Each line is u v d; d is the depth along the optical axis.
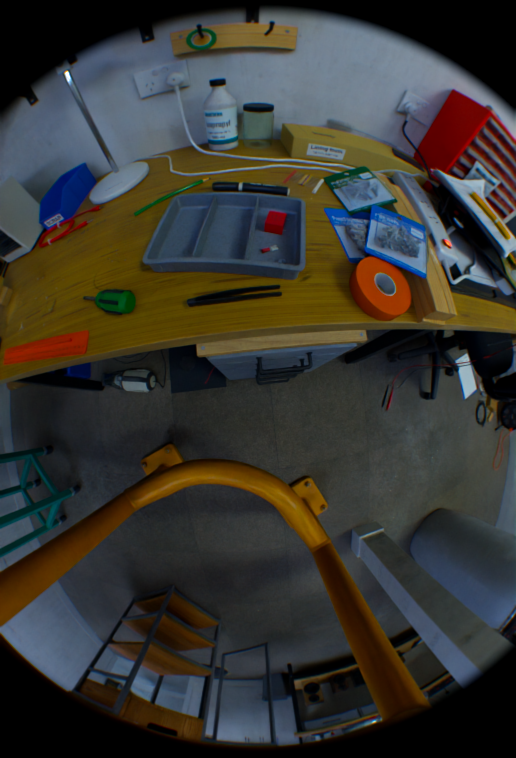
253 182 0.261
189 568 0.838
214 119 0.193
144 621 0.536
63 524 0.822
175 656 0.338
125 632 0.672
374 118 0.181
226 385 0.969
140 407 0.946
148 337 0.223
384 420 0.963
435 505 0.899
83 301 0.229
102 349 0.221
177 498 0.896
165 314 0.227
